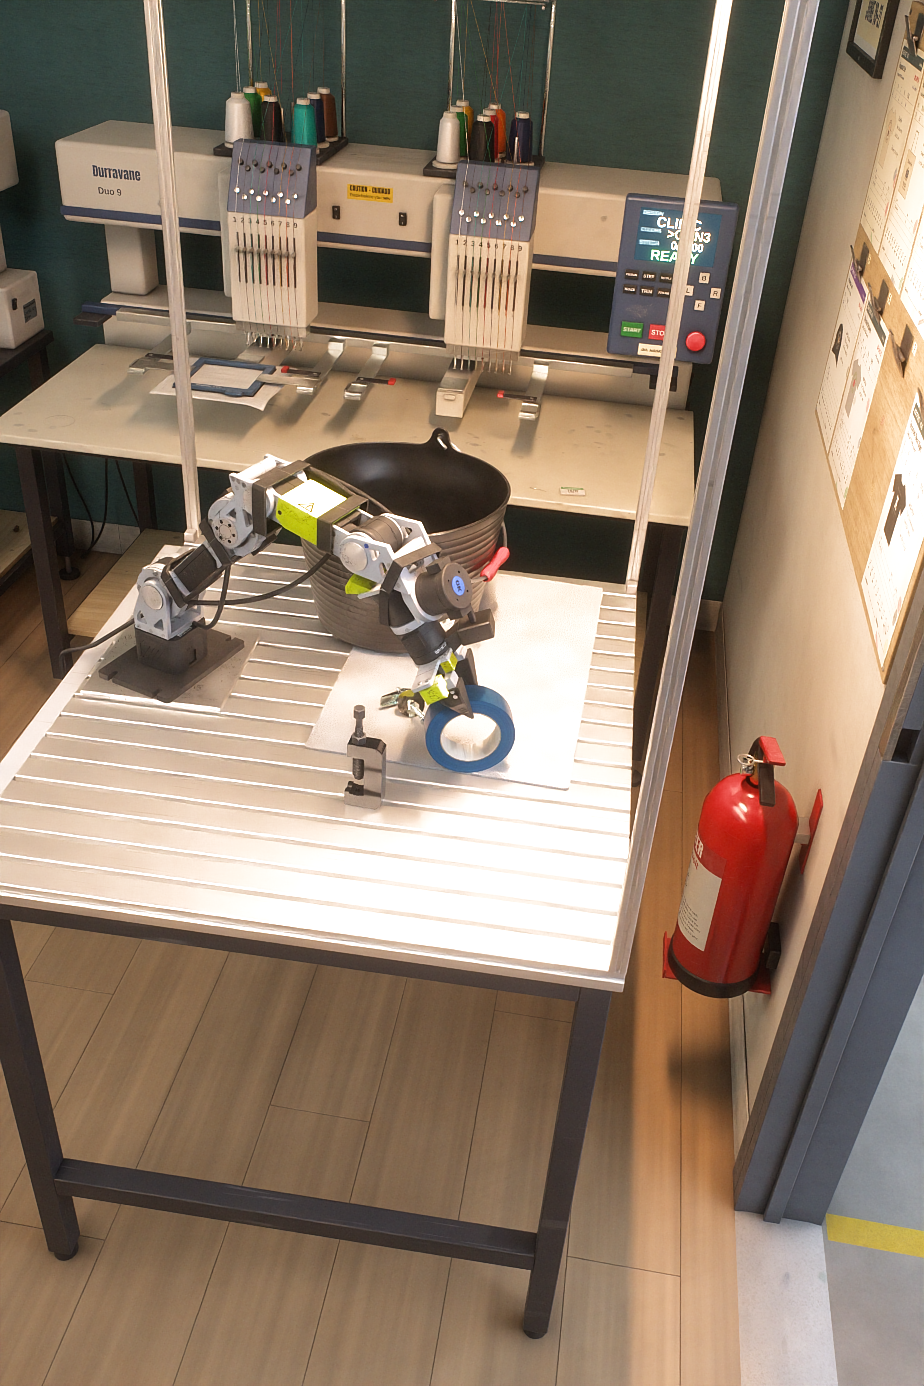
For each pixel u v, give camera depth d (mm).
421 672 1456
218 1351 1720
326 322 2867
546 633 1869
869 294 1867
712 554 3362
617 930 1259
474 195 2339
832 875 1588
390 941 1320
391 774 1560
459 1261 1854
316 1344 1737
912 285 1588
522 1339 1761
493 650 1818
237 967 2320
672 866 2638
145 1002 2236
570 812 1518
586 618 1915
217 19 2792
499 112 2594
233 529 1484
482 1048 2195
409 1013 2252
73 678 1701
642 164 2825
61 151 2584
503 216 2337
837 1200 1982
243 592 1926
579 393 2852
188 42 2829
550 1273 1659
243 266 2451
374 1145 2014
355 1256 1851
